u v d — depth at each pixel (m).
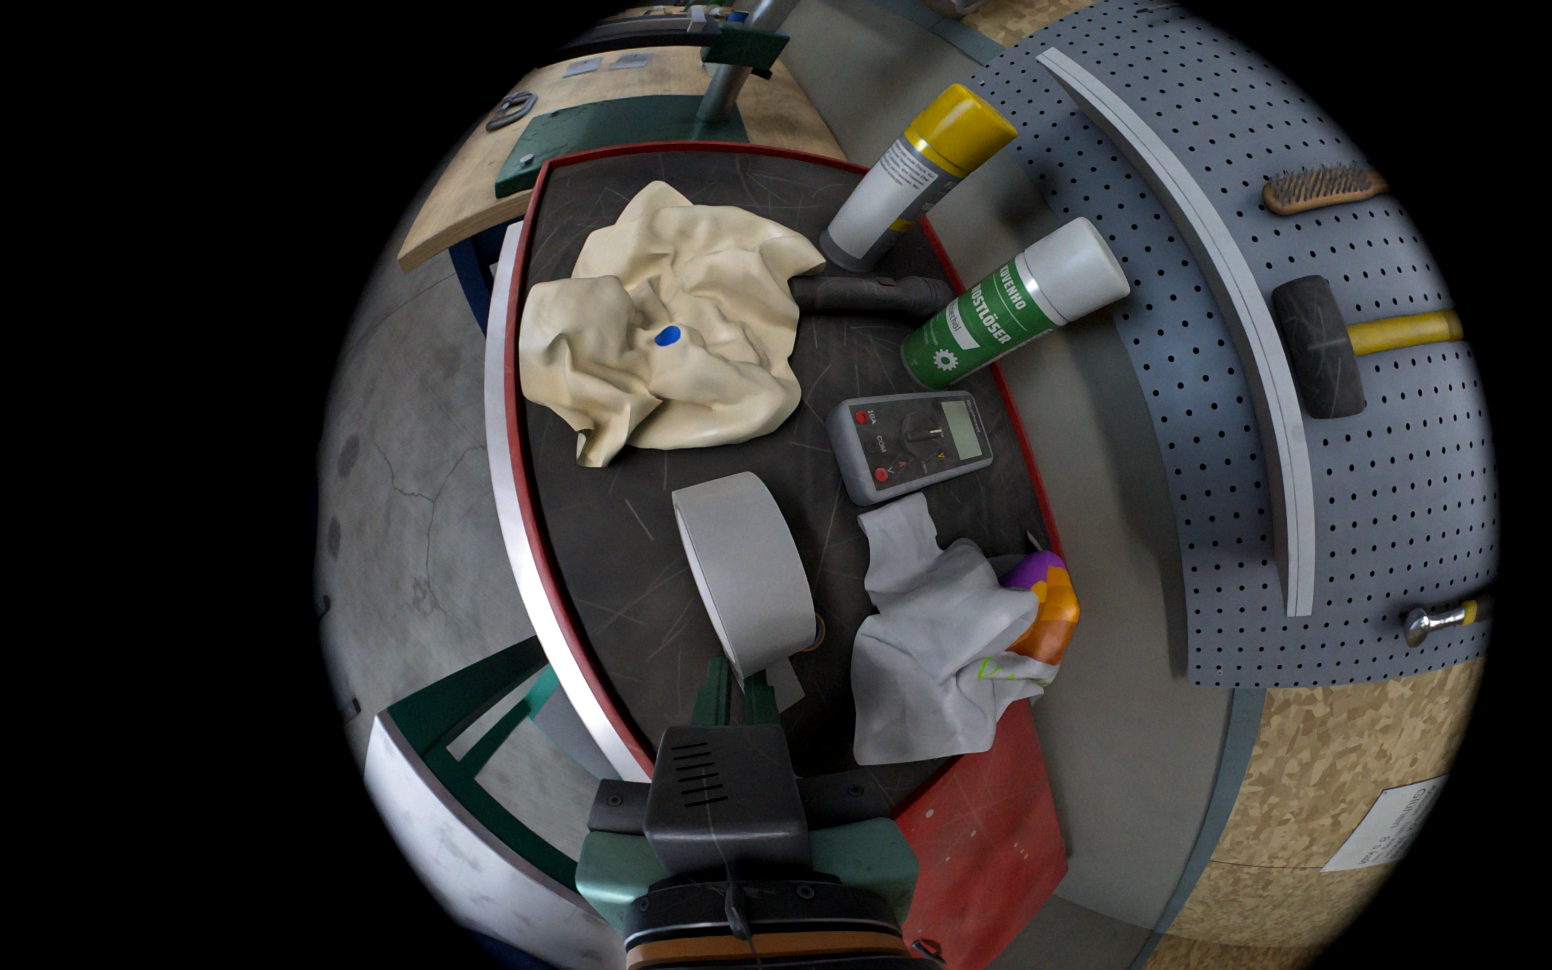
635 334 0.130
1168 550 0.313
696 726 0.069
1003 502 0.362
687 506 0.117
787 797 0.053
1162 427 0.260
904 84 0.234
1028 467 0.402
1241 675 0.251
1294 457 0.124
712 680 0.142
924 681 0.266
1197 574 0.275
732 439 0.182
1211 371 0.205
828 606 0.231
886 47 0.189
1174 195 0.107
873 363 0.278
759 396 0.179
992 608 0.194
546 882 0.057
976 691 0.251
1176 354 0.223
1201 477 0.246
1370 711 0.112
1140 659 0.375
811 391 0.240
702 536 0.112
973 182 0.285
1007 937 0.434
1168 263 0.189
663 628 0.165
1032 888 0.491
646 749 0.143
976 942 0.379
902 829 0.334
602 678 0.138
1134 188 0.169
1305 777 0.181
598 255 0.126
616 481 0.157
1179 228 0.156
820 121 0.345
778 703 0.200
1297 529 0.133
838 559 0.240
